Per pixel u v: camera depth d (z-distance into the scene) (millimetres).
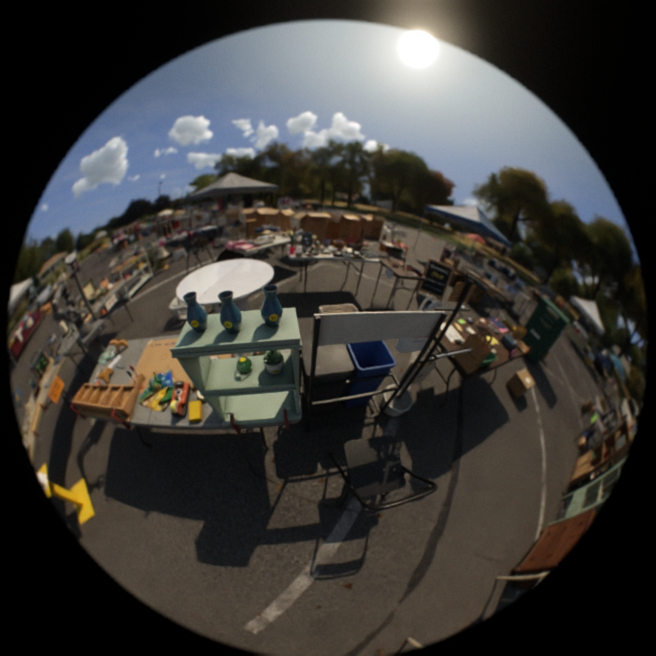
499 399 1905
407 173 20695
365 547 805
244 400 889
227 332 539
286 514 976
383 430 1588
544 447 1211
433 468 1299
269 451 1338
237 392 643
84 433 705
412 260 6191
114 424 1015
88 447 641
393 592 442
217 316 591
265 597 379
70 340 781
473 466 1264
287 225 5366
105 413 560
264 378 712
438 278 3405
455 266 4942
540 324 2335
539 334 2378
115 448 851
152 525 533
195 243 5806
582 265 7225
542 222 10286
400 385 1290
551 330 2060
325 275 3940
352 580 576
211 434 1335
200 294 1580
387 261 2986
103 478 548
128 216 24749
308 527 918
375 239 8107
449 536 776
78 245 16612
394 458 1001
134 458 896
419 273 2675
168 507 733
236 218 6490
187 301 440
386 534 882
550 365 2701
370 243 7163
